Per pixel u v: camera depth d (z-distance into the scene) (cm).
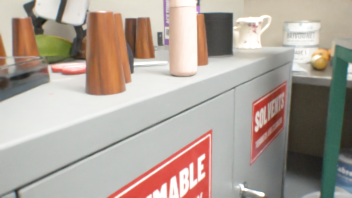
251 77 62.8
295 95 170.9
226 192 58.7
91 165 28.7
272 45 172.5
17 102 33.1
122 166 32.4
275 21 169.0
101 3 87.6
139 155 34.7
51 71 55.0
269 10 169.6
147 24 70.4
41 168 24.0
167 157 39.7
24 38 50.8
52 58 63.6
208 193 51.6
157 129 37.1
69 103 32.2
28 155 23.0
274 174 89.5
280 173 96.0
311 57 138.4
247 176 68.5
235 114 58.3
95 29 34.4
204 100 46.4
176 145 41.2
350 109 157.1
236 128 59.4
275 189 92.7
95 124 28.3
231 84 54.4
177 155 41.7
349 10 148.8
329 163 75.0
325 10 154.5
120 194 32.6
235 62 61.6
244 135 63.8
